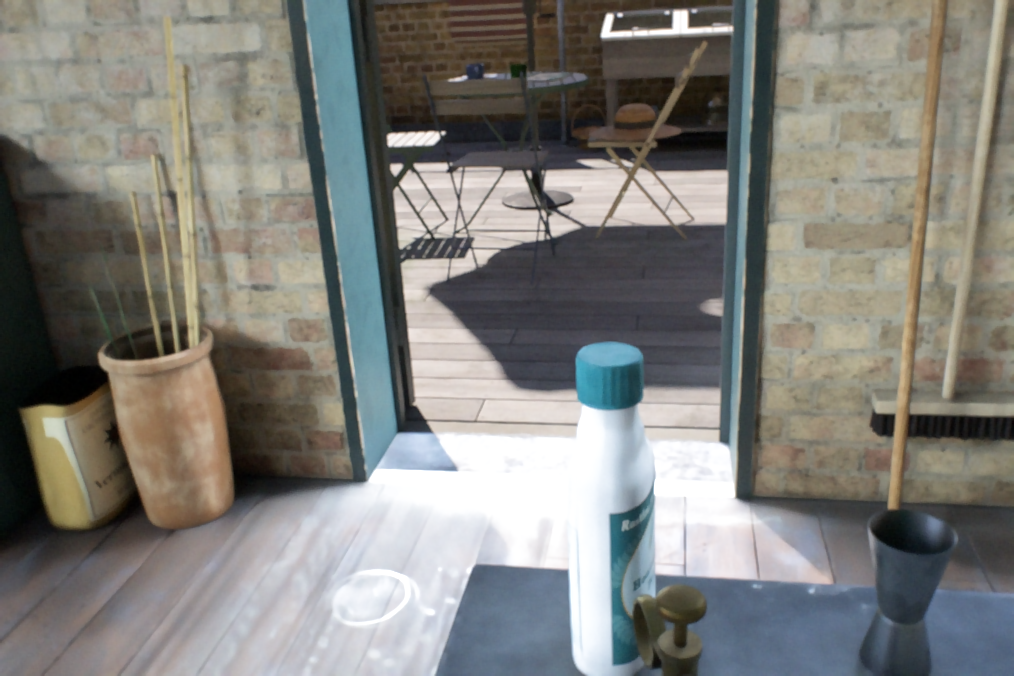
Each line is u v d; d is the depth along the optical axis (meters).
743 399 2.053
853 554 1.926
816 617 0.590
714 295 3.469
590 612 0.528
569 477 0.511
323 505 2.226
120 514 2.239
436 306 3.528
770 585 0.623
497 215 4.816
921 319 1.927
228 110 2.010
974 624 0.576
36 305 2.262
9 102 2.093
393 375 2.491
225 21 1.934
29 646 1.797
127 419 2.050
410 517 2.154
